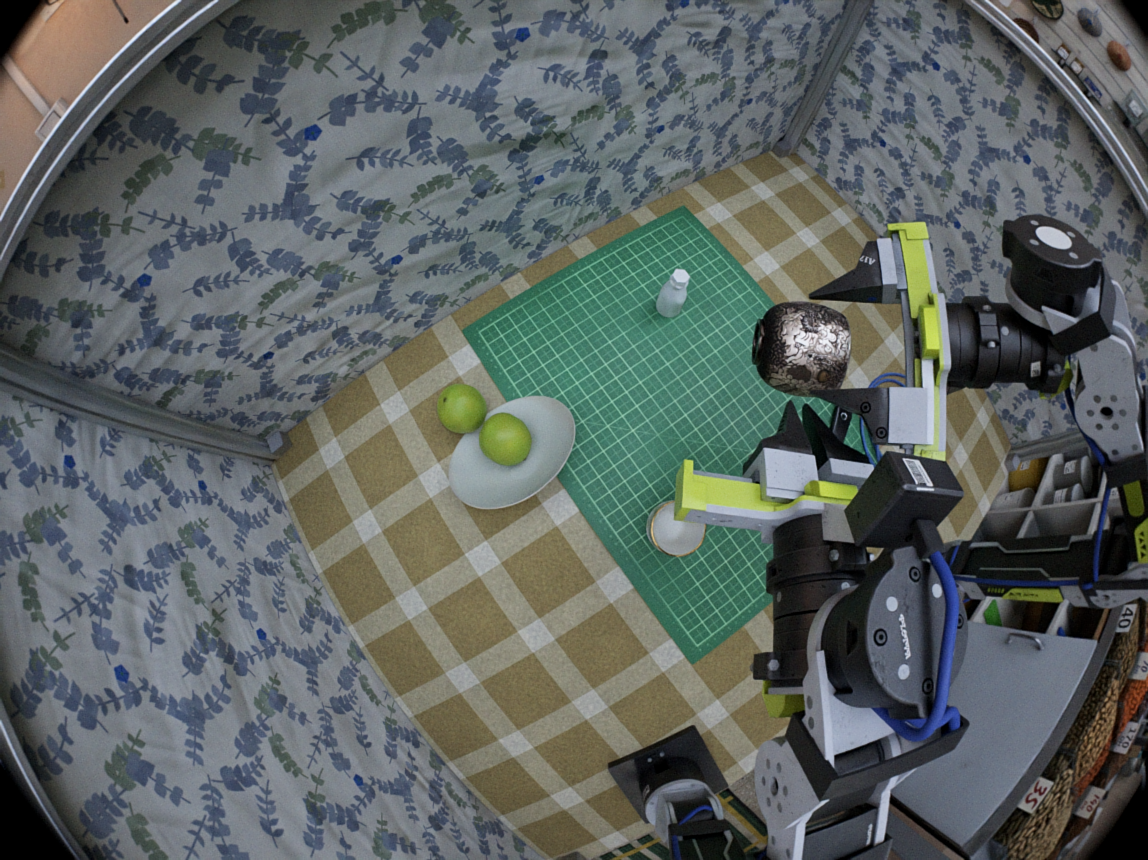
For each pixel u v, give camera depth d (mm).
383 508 537
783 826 112
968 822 246
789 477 224
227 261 271
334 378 542
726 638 492
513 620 503
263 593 375
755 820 999
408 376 583
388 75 234
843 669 119
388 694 464
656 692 477
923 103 385
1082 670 276
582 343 592
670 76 399
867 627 112
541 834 410
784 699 167
